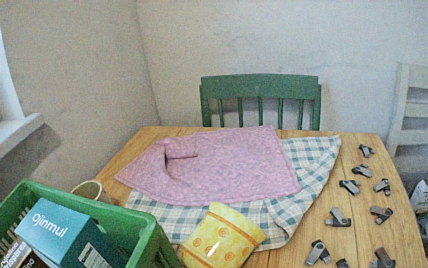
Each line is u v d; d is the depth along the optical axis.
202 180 0.510
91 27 0.535
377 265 0.252
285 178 0.478
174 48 0.784
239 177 0.505
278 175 0.489
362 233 0.323
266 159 0.547
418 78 0.525
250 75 0.701
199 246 0.272
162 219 0.425
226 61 0.764
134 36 0.742
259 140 0.620
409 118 0.658
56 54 0.435
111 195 0.497
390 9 0.494
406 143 0.627
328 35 0.621
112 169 0.588
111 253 0.200
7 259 0.182
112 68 0.654
